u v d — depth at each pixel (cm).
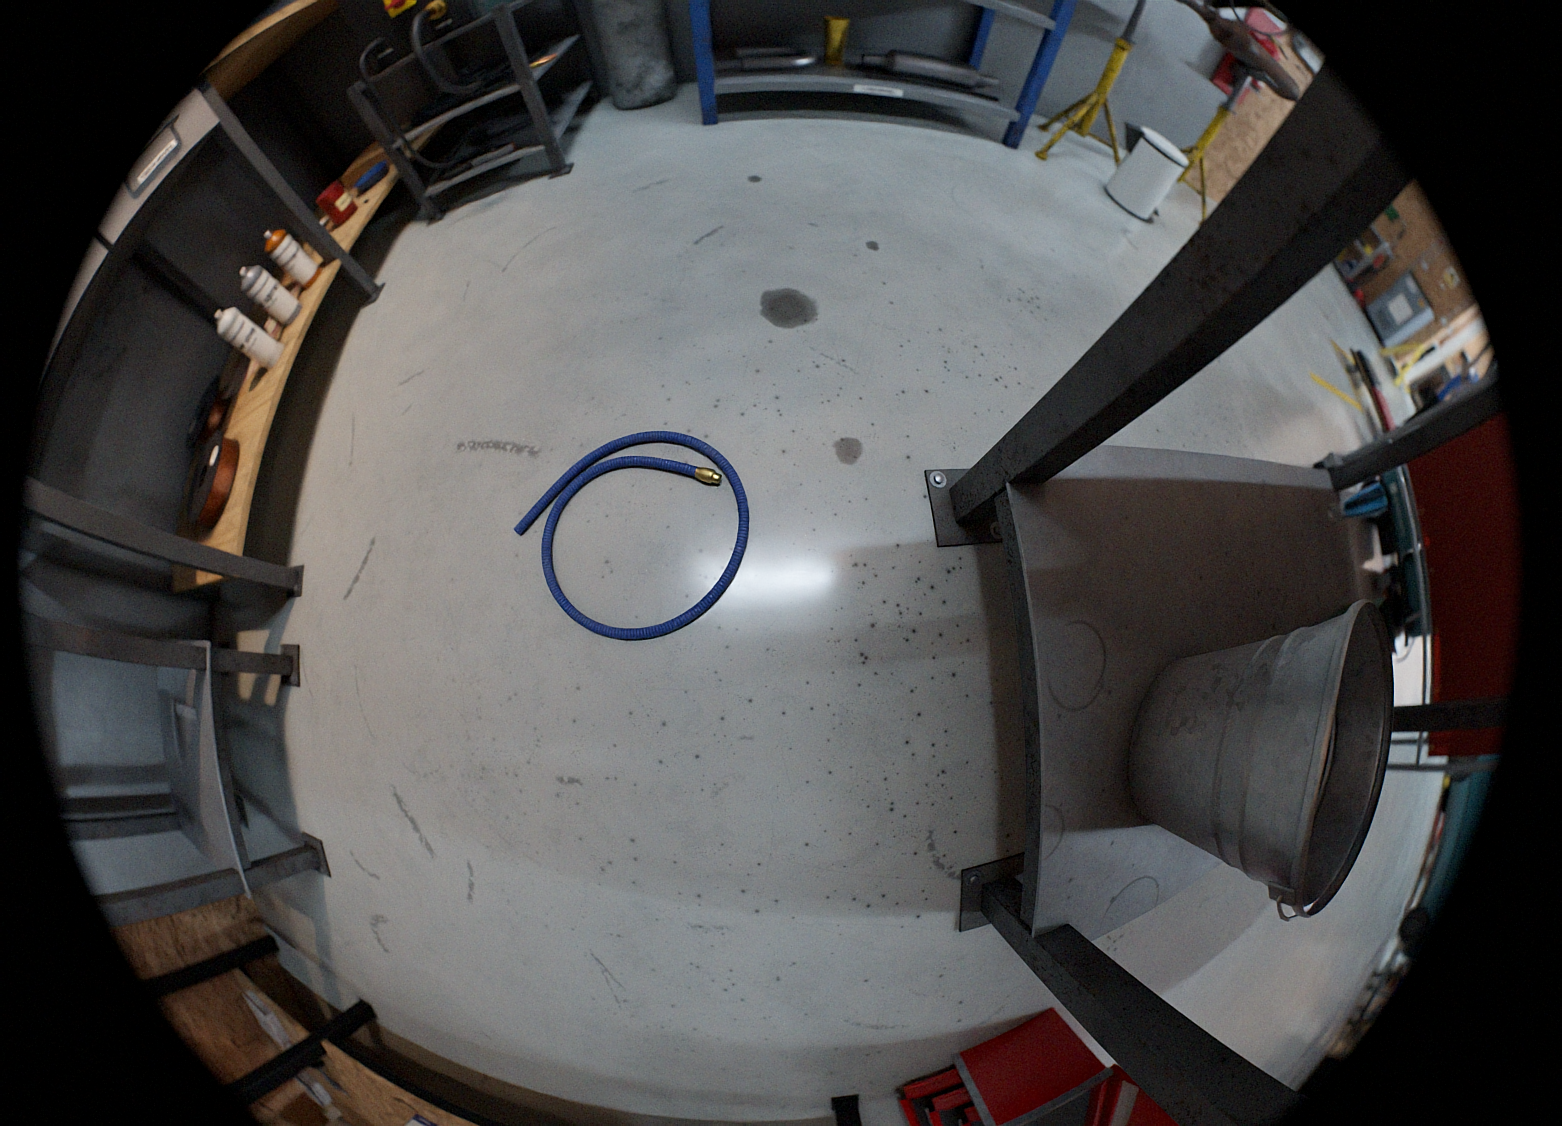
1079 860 34.1
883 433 59.7
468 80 51.8
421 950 43.3
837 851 49.3
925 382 61.4
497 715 52.4
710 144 75.8
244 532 41.6
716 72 67.7
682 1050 41.8
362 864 46.1
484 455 59.7
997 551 56.5
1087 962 25.0
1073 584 39.8
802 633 54.6
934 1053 40.9
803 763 51.6
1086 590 39.7
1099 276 68.4
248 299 51.8
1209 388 63.7
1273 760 16.5
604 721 52.5
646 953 45.9
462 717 52.2
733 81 65.8
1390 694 11.8
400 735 51.3
